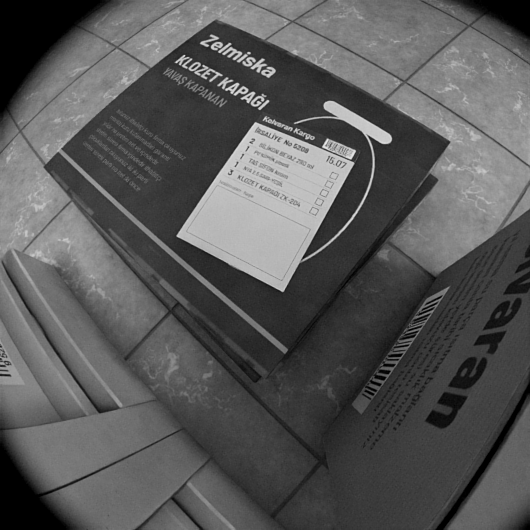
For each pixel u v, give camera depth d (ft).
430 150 1.223
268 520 1.260
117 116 1.344
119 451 0.925
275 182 1.195
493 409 0.444
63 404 1.042
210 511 1.046
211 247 1.128
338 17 2.210
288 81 1.354
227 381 1.491
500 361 0.520
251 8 2.285
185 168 1.239
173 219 1.175
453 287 1.163
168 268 1.120
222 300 1.079
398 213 1.271
